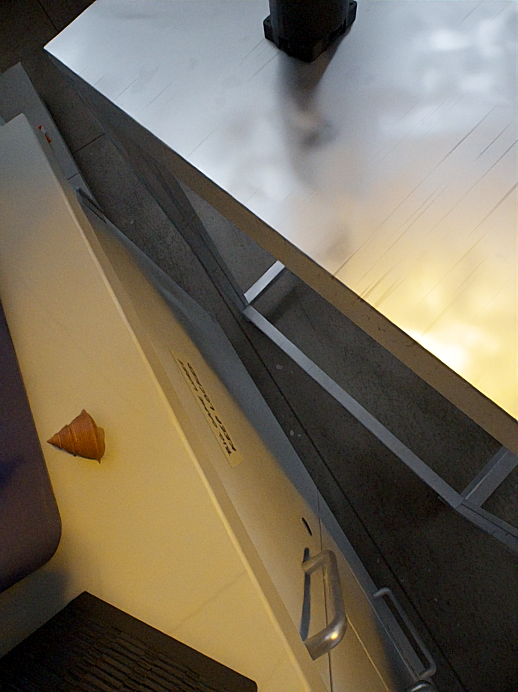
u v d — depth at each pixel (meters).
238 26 0.262
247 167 0.228
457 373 0.174
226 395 0.511
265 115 0.236
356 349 1.057
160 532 0.204
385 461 0.965
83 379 0.238
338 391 0.902
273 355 1.097
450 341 0.178
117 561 0.204
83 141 1.480
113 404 0.229
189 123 0.246
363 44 0.237
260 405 0.805
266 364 1.094
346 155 0.217
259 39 0.255
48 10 1.756
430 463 0.945
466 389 0.178
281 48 0.249
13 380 0.233
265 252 1.195
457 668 0.825
